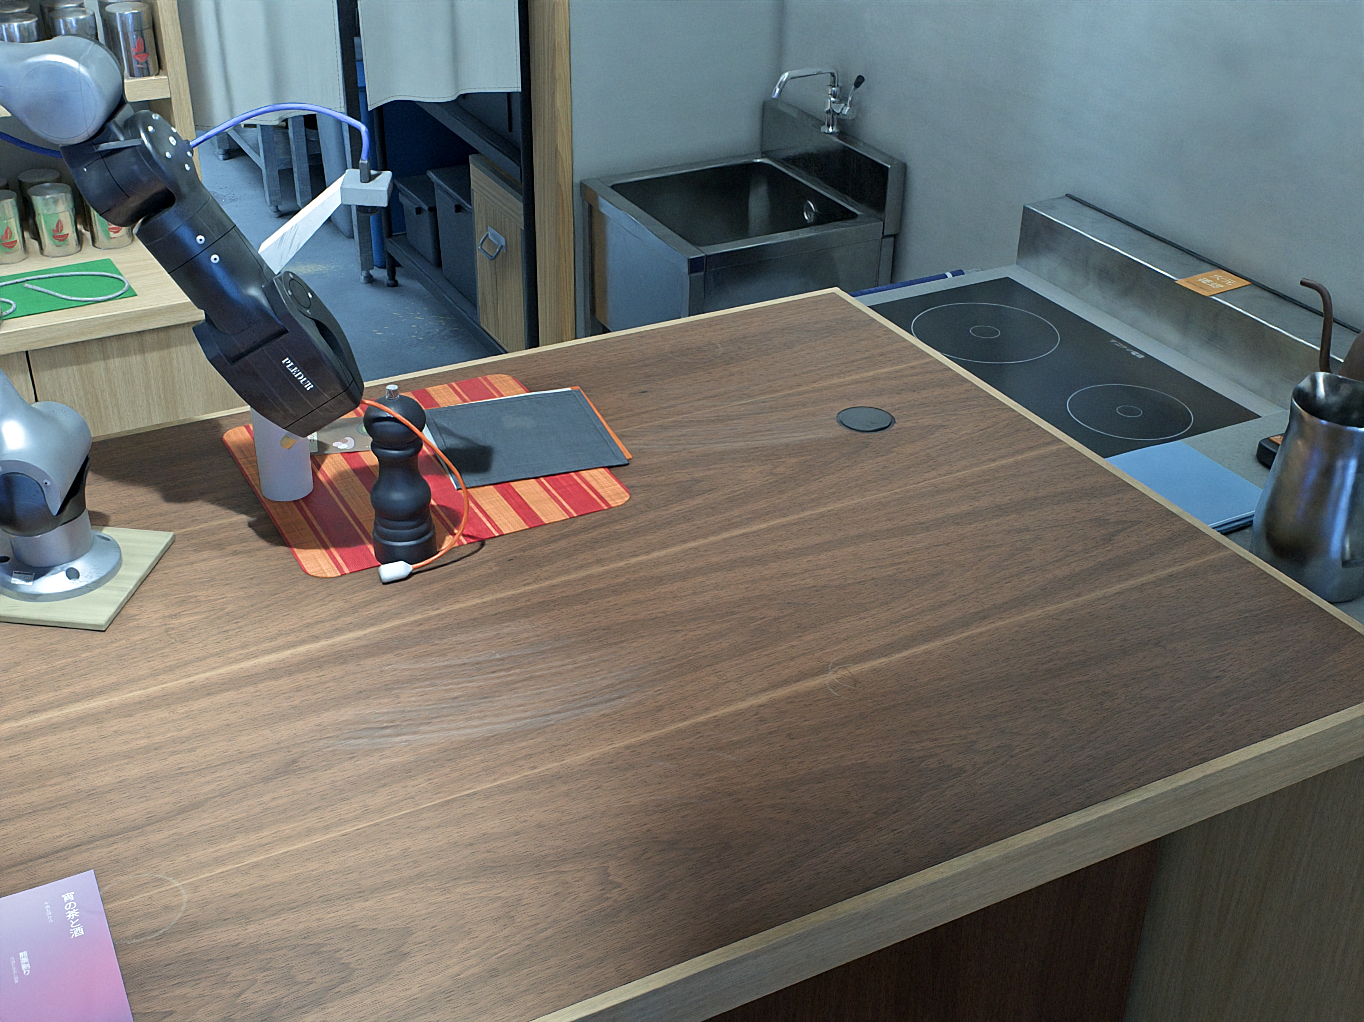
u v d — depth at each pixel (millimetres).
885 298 2474
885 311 2420
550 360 1825
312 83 2857
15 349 2444
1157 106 2372
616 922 1082
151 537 1474
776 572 1454
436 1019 1009
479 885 1110
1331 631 1386
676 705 1285
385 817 1167
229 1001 1019
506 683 1306
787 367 1818
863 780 1210
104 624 1358
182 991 1026
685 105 3197
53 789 1189
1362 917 1569
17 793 1185
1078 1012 1780
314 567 1447
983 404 1745
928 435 1683
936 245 2929
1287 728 1271
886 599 1419
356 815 1169
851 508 1552
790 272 2947
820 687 1308
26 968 1040
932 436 1681
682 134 3224
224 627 1368
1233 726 1272
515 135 3490
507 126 3496
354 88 4188
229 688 1296
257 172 5216
